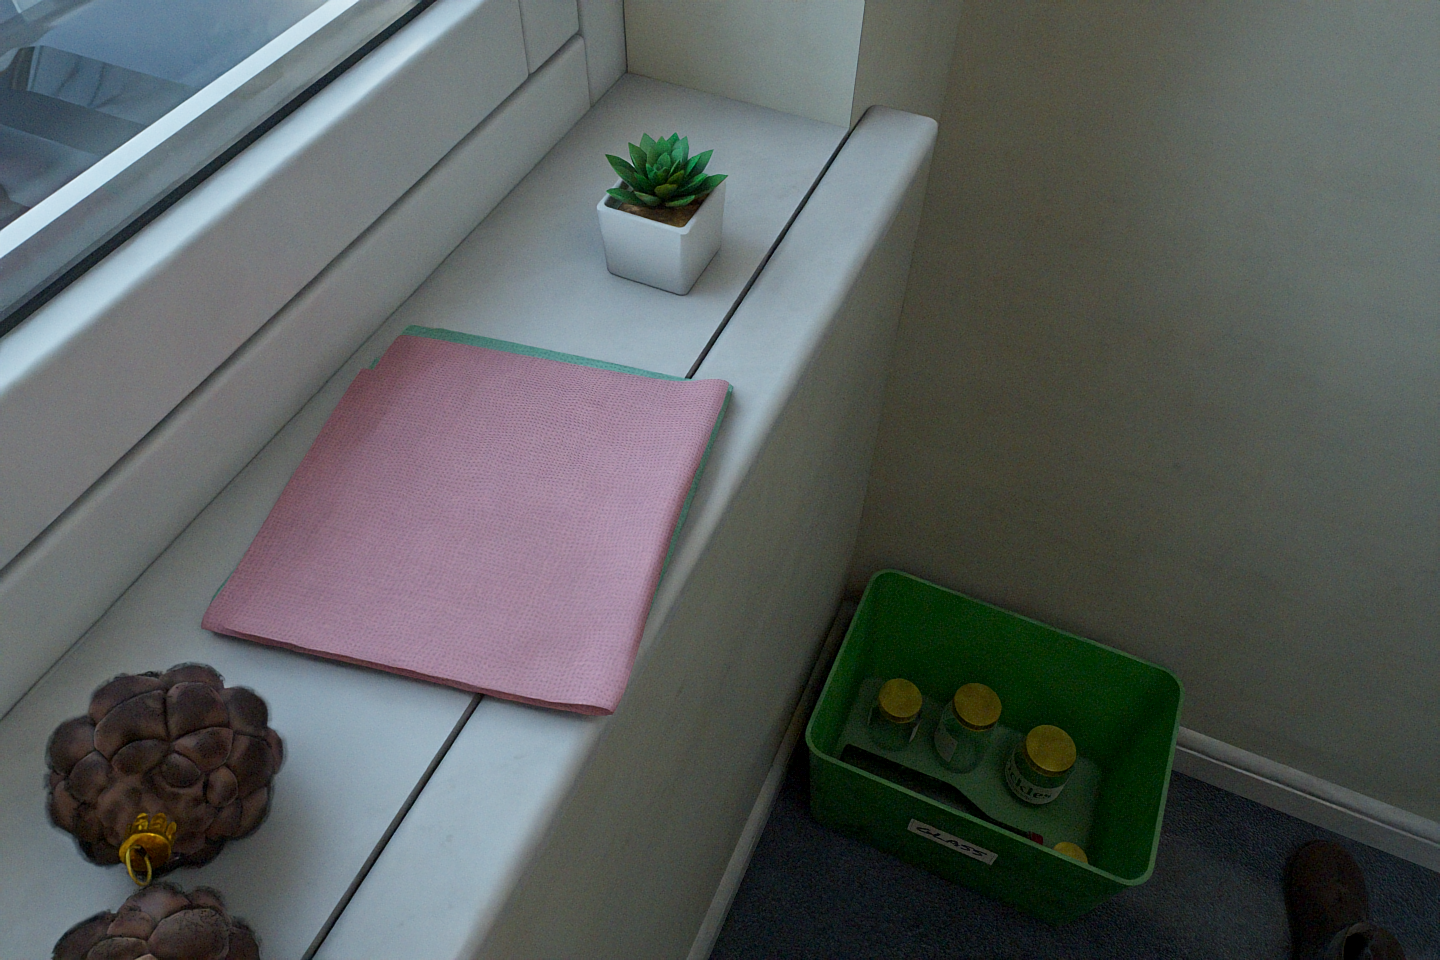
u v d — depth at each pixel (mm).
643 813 755
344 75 475
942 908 1392
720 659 832
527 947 587
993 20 866
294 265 456
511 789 378
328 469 462
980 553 1371
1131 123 880
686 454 459
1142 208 930
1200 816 1476
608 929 776
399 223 514
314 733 391
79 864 359
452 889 355
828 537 1187
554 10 582
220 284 420
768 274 561
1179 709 1296
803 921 1379
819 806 1401
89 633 416
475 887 356
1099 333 1045
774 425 503
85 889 354
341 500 450
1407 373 938
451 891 355
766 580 907
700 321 537
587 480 458
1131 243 959
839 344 859
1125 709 1413
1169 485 1151
